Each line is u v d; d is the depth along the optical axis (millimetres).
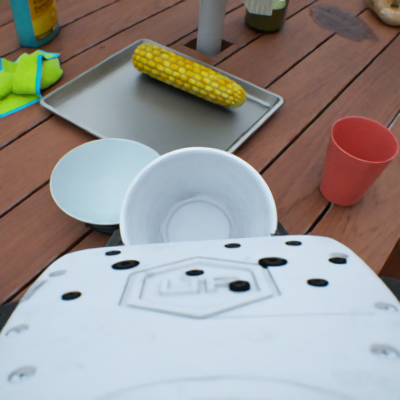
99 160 496
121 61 704
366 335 85
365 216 539
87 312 102
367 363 76
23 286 455
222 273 123
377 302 101
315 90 695
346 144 540
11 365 83
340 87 706
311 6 886
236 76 673
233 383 56
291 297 103
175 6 844
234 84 617
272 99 653
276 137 618
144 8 832
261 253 135
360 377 72
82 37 754
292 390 56
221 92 616
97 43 747
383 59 775
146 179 212
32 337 93
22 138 588
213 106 649
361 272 119
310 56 758
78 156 484
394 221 537
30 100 637
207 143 599
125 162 499
